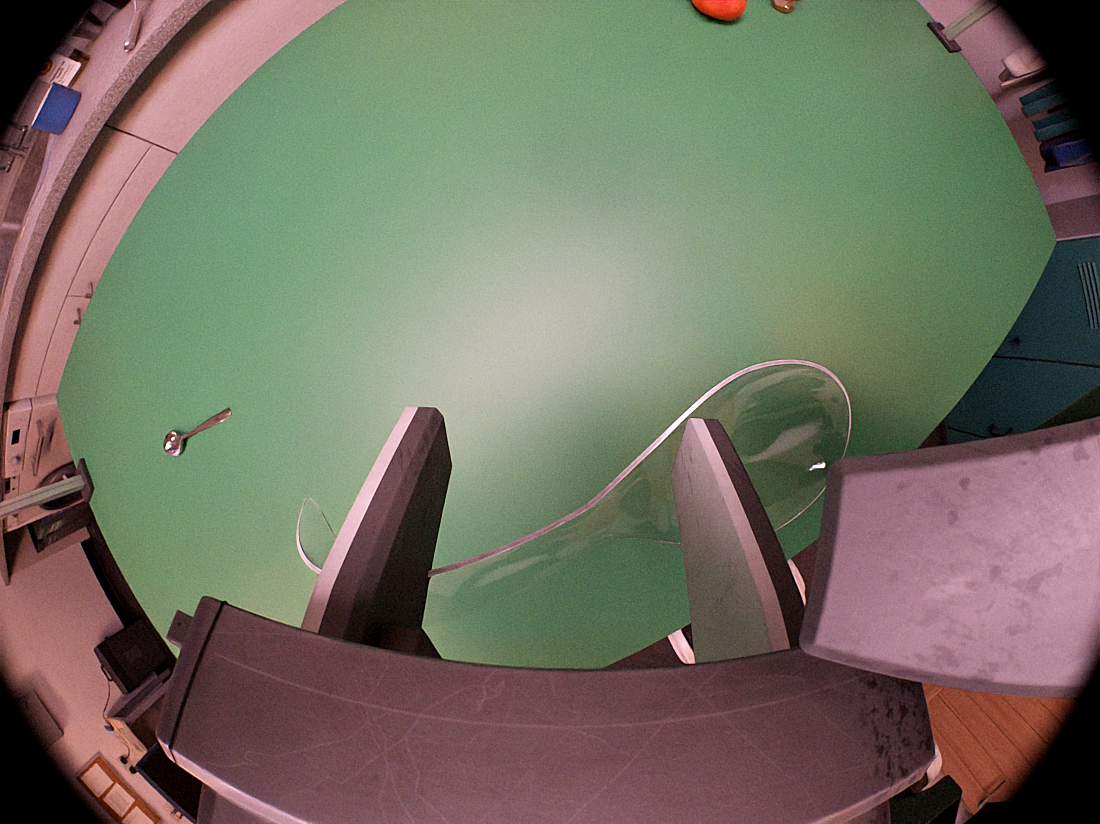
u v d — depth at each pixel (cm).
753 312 29.8
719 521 7.1
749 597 5.5
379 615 5.4
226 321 32.2
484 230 30.1
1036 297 41.5
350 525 6.2
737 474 7.6
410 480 7.4
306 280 31.3
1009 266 25.9
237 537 35.3
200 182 30.3
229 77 37.7
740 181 28.3
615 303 30.3
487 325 31.0
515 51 27.5
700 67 26.8
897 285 28.3
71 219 30.4
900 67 23.6
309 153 29.6
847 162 27.0
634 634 33.9
